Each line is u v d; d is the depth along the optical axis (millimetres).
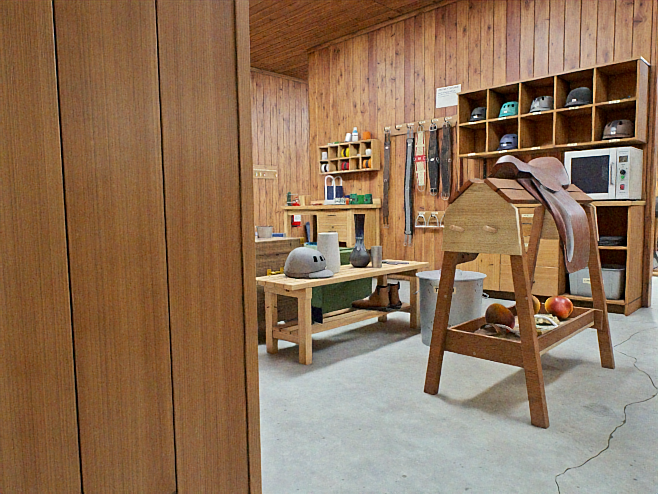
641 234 3785
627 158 3518
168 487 625
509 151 4235
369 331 3272
